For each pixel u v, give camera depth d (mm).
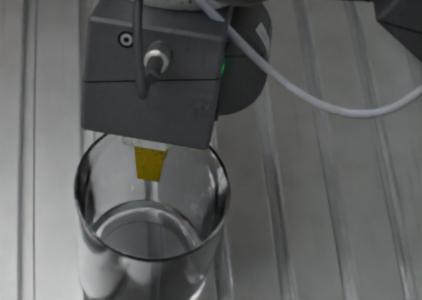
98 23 390
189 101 405
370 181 586
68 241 540
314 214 569
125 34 391
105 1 407
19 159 565
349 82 624
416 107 621
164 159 470
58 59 606
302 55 631
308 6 655
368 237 565
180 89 402
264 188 574
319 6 656
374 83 628
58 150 571
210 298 532
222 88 429
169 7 405
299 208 570
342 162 591
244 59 420
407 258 566
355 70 630
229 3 354
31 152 581
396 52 643
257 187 574
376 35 649
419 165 597
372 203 578
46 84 595
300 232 561
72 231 544
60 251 536
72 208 551
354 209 574
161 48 386
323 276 548
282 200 572
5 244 534
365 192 581
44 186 557
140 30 357
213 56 392
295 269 548
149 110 410
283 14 648
